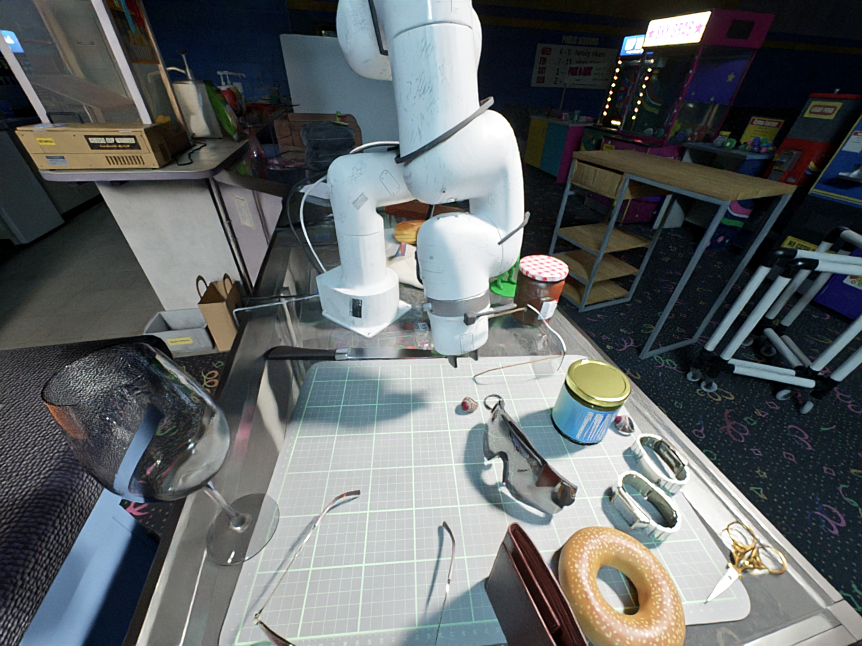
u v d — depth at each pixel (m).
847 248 1.704
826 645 0.290
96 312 2.260
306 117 2.668
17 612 0.247
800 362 1.794
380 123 2.978
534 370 0.549
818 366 1.671
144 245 1.819
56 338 2.034
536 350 2.103
